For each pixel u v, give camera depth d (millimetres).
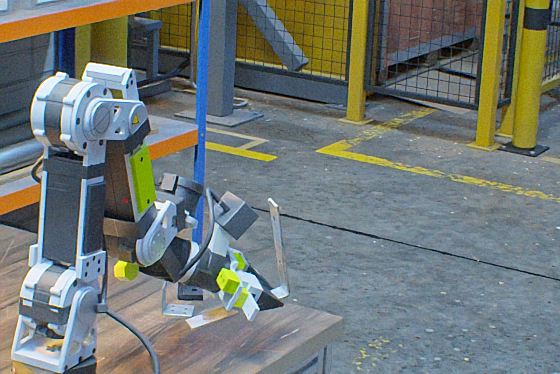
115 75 1684
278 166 5446
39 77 3984
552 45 8108
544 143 5968
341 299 4144
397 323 3986
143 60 6926
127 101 1681
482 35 5742
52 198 1668
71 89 1614
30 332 1711
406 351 3798
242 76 6638
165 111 6189
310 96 6465
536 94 5739
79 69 4123
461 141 5933
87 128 1615
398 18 6672
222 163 5450
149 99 6387
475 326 3988
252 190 5133
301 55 6507
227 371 1887
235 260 1922
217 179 5244
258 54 6878
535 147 5860
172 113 6160
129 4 3439
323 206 4990
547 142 5987
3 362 1876
